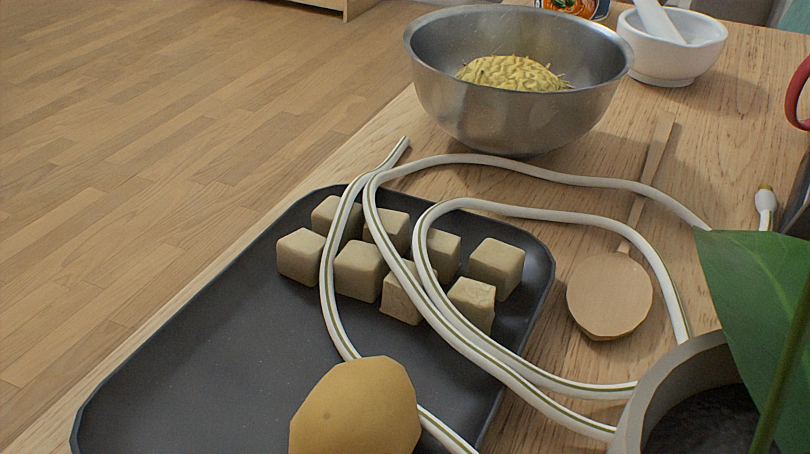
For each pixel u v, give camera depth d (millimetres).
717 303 199
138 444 300
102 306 1516
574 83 560
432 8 3197
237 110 2293
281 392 327
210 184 1926
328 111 2314
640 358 362
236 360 342
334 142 2146
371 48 2776
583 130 483
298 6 3145
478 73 513
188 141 2114
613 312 381
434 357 349
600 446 316
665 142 539
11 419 1267
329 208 410
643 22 653
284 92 2418
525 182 498
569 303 380
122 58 2598
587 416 330
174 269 1626
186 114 2256
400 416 271
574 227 455
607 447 316
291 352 348
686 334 367
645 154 539
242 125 2211
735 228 462
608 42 527
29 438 308
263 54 2682
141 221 1774
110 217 1782
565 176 493
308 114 2291
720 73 675
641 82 650
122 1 3105
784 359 134
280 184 1940
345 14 2973
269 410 318
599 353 364
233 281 381
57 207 1808
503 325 367
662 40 604
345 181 490
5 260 1628
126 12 2994
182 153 2055
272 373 336
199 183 1928
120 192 1876
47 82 2406
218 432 307
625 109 602
